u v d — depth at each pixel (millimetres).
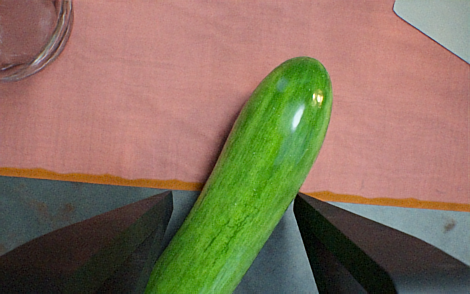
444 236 159
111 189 150
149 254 117
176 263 122
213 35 152
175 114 151
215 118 152
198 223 123
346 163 155
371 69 156
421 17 157
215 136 152
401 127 157
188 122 151
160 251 151
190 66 151
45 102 147
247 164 119
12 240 148
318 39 155
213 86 152
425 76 157
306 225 127
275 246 154
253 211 119
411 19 156
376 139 156
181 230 128
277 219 125
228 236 119
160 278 123
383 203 156
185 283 119
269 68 153
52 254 76
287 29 154
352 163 155
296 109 117
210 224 121
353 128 155
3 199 147
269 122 117
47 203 149
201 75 151
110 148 149
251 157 118
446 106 158
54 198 149
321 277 112
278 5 153
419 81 157
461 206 158
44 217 148
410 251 81
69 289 68
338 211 114
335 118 155
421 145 157
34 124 147
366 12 156
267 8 153
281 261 154
